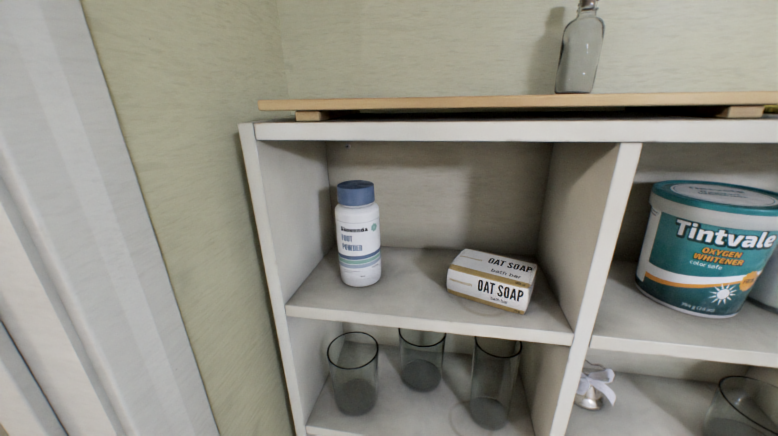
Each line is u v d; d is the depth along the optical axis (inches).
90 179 7.82
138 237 9.04
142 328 9.40
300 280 16.24
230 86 13.41
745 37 13.78
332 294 15.43
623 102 9.74
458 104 10.45
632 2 14.01
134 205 8.88
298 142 15.29
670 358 19.81
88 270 7.99
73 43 7.28
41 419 9.16
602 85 15.34
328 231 19.73
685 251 12.97
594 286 11.78
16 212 6.96
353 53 16.74
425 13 15.52
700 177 15.86
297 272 15.86
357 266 15.40
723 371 19.51
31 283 7.51
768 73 14.09
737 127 9.20
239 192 14.33
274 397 18.29
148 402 9.82
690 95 9.42
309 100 11.12
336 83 17.45
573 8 14.45
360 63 16.86
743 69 14.19
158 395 10.12
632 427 17.29
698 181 14.90
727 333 12.50
